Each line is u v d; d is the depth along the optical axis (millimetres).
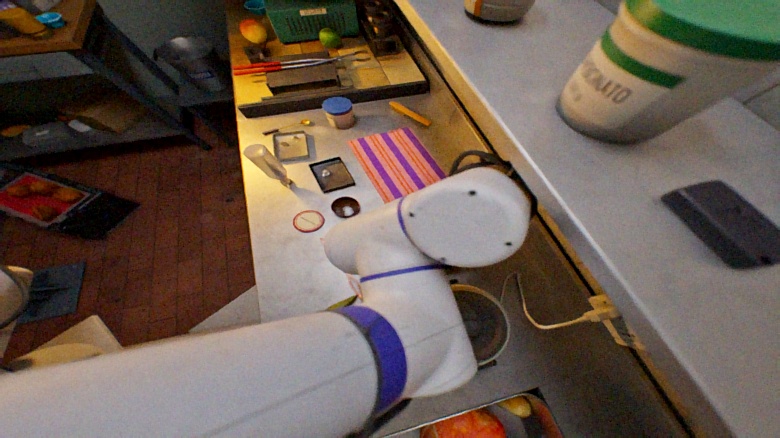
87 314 1317
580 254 186
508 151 226
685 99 164
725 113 237
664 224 181
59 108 1702
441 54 283
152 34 1426
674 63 147
